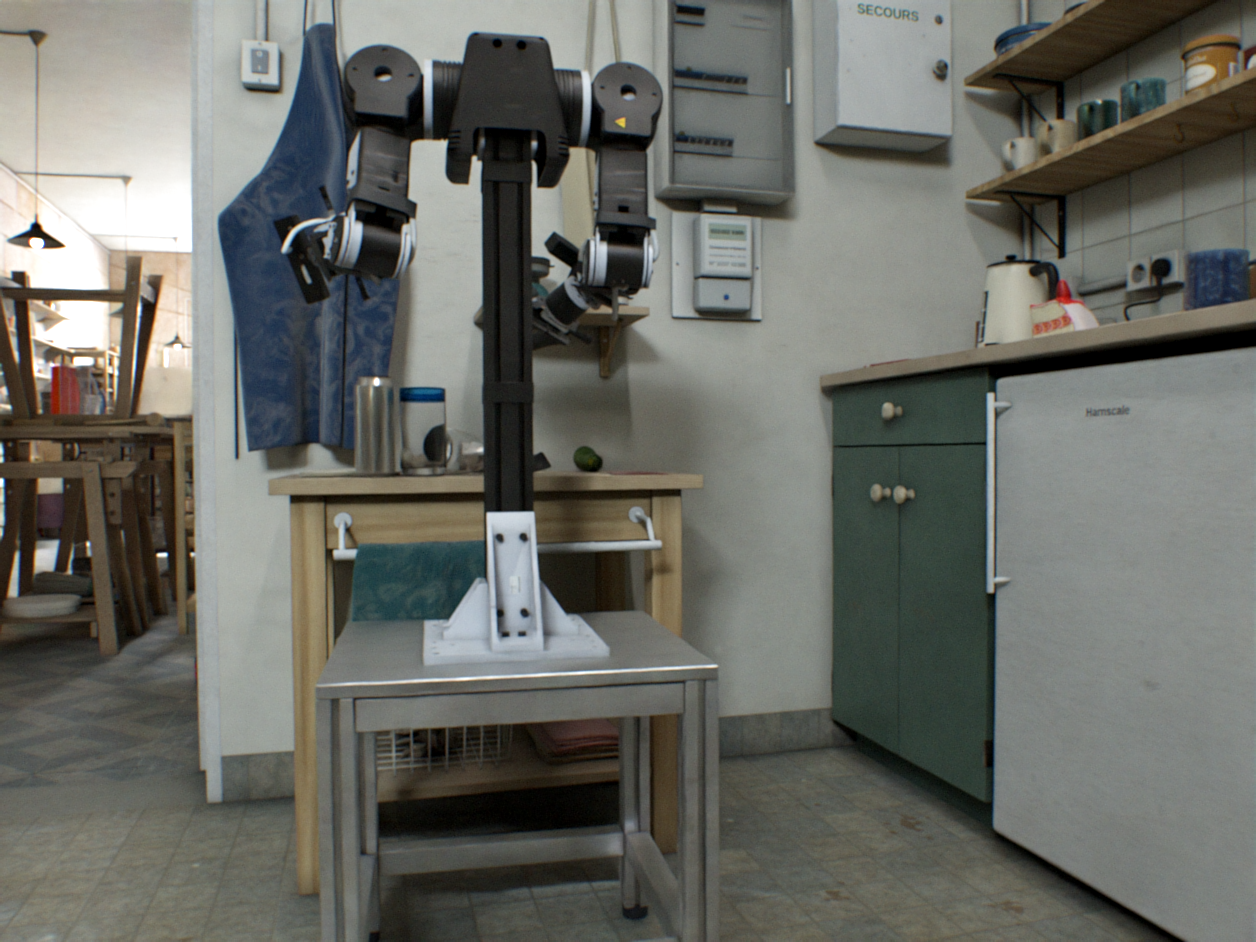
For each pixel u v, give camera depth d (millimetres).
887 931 1427
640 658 1150
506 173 1220
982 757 1730
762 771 2170
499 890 1577
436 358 2079
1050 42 2095
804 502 2314
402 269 1148
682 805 1130
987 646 1723
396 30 2042
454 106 1186
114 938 1404
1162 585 1329
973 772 1762
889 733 2049
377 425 1594
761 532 2286
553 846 1446
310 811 1555
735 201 2214
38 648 3578
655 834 1712
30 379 4101
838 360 2331
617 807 1953
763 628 2292
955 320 2415
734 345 2259
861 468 2156
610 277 1210
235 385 1966
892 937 1408
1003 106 2443
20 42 6190
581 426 2166
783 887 1581
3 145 8249
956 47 2404
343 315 1918
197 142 1943
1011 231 2455
